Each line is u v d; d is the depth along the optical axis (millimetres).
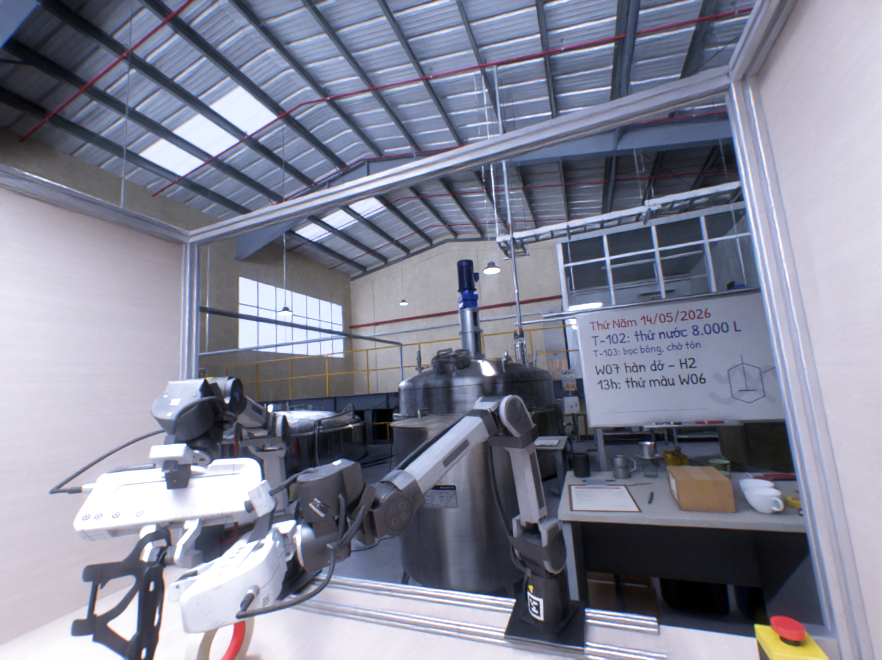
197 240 1207
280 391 12482
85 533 434
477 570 1505
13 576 807
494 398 689
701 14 5365
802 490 627
